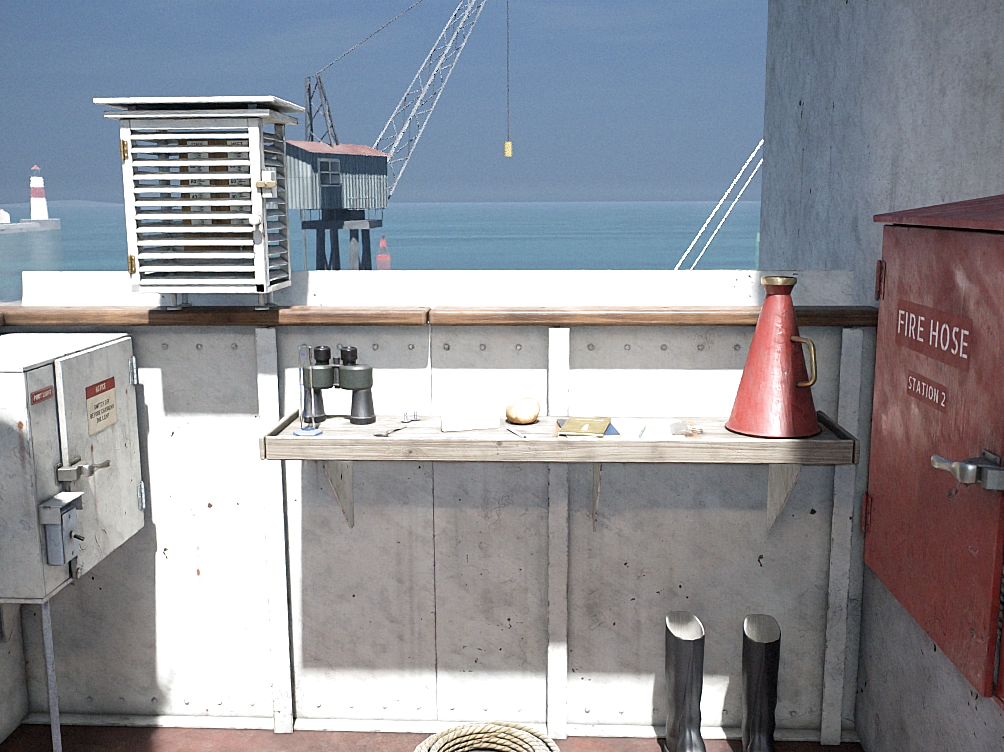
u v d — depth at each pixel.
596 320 2.417
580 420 2.335
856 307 2.441
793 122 3.319
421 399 2.543
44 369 2.085
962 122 1.956
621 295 2.621
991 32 1.827
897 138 2.323
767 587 2.580
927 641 2.128
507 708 2.673
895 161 2.336
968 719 1.918
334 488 2.318
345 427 2.348
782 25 3.480
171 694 2.716
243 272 2.548
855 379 2.413
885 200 2.405
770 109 3.667
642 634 2.619
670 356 2.492
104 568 2.664
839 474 2.454
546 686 2.657
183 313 2.466
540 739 2.511
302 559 2.632
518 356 2.512
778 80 3.539
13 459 2.033
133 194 2.306
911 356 1.601
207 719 2.704
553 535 2.517
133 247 2.327
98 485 2.301
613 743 2.588
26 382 2.013
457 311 2.434
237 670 2.694
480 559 2.607
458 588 2.623
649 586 2.596
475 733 2.541
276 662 2.613
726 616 2.599
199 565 2.649
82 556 2.223
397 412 2.552
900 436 1.650
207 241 2.320
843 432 2.202
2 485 2.044
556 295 2.630
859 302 2.606
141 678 2.713
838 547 2.485
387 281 2.652
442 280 2.645
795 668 2.613
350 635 2.661
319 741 2.606
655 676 2.636
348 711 2.698
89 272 2.692
